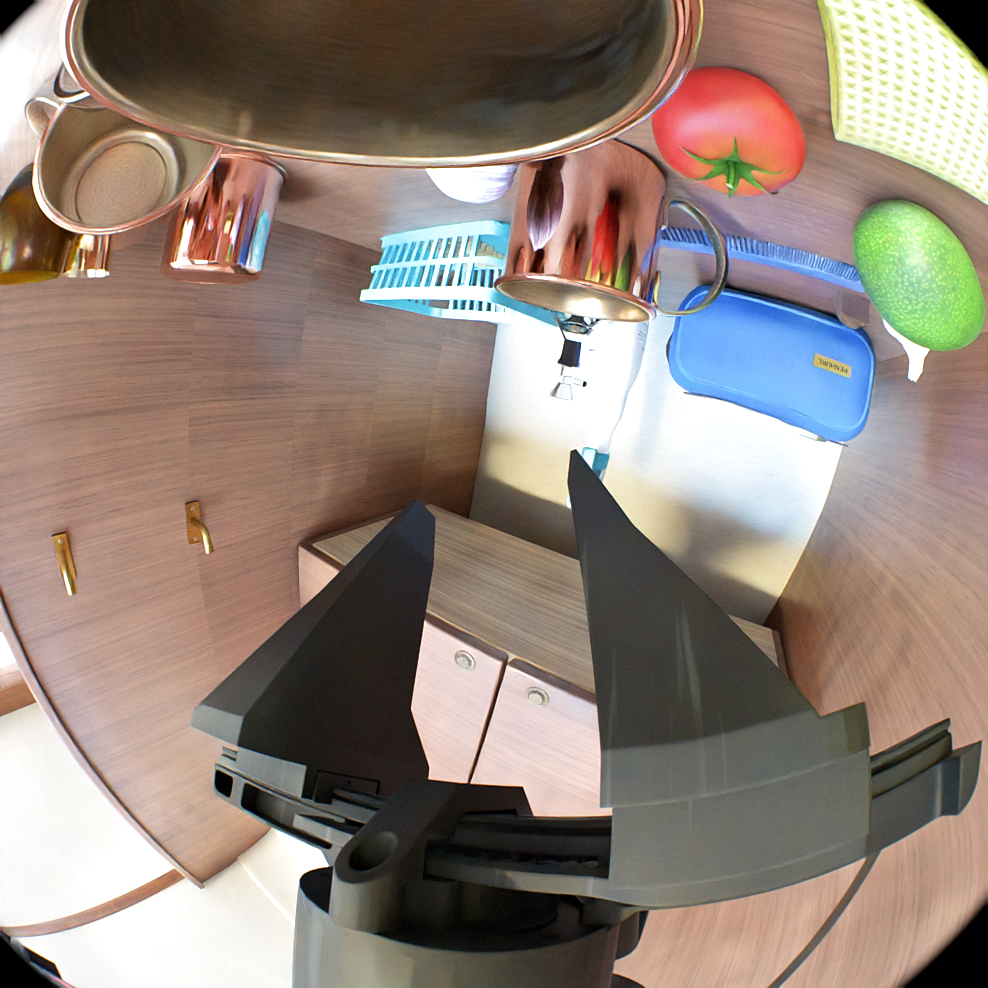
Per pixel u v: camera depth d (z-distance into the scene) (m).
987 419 0.107
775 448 0.499
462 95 0.063
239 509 0.431
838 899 0.067
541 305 0.247
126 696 0.315
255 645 0.495
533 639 0.417
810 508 0.473
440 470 0.782
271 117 0.055
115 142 0.099
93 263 0.152
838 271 0.183
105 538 0.286
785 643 0.435
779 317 0.285
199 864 0.401
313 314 0.438
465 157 0.067
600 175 0.152
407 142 0.068
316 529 0.551
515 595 0.499
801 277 0.226
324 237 0.406
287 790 0.063
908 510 0.218
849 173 0.085
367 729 0.083
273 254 0.361
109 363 0.251
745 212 0.174
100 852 0.315
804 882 0.113
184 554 0.376
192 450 0.358
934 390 0.186
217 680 0.443
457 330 0.692
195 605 0.399
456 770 0.449
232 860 0.481
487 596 0.486
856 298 0.201
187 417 0.343
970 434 0.130
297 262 0.391
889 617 0.205
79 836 0.311
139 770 0.322
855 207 0.106
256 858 0.507
